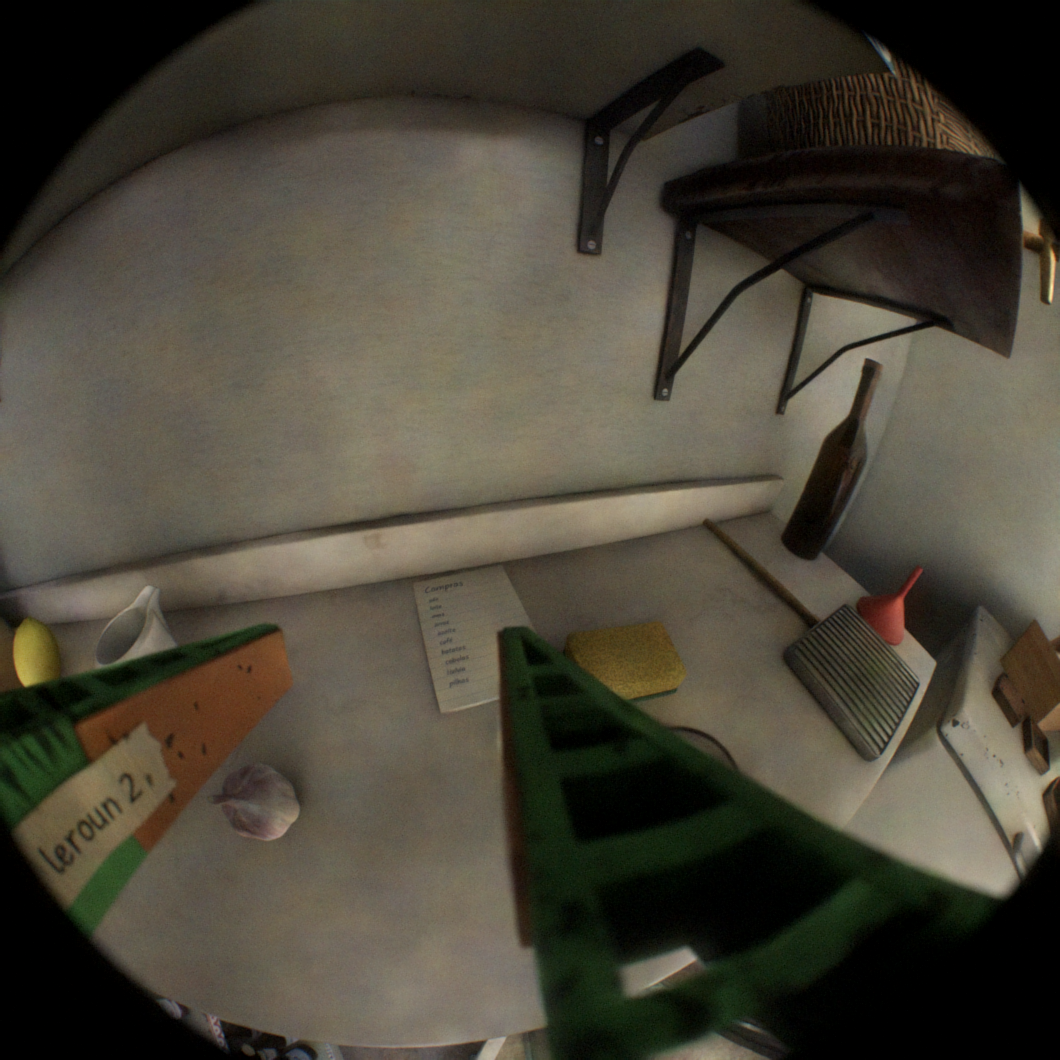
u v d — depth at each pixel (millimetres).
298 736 191
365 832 146
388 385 252
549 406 312
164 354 150
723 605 335
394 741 205
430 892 122
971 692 189
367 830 148
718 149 172
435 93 103
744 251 256
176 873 65
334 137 109
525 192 186
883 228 85
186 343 156
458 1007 58
